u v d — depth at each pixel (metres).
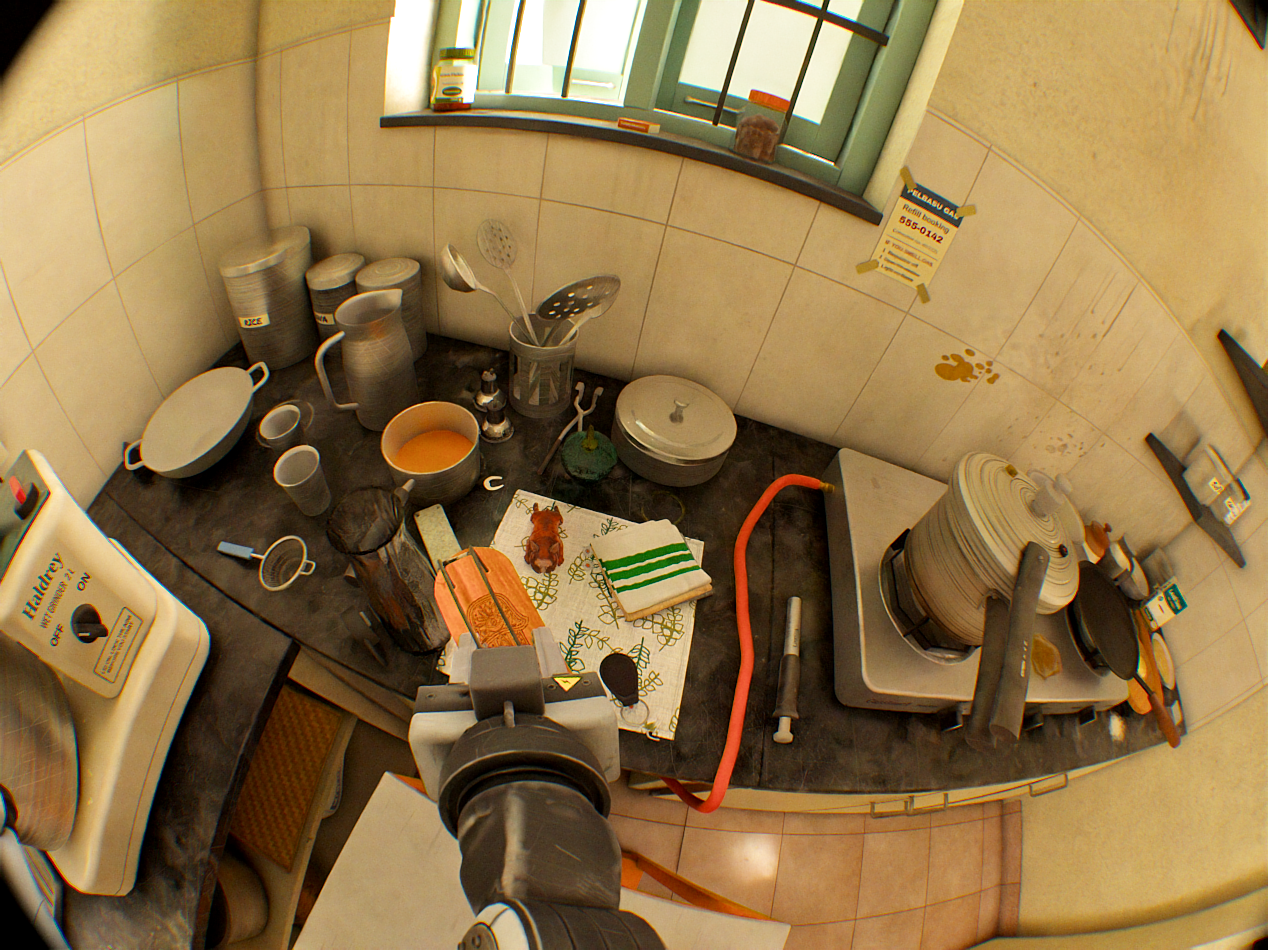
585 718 0.143
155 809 0.164
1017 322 0.546
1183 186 0.237
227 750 0.263
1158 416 0.538
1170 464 0.502
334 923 0.186
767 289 0.628
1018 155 0.370
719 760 0.415
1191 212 0.255
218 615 0.352
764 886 0.877
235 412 0.529
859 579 0.510
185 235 0.409
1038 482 0.583
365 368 0.515
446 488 0.524
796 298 0.628
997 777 0.421
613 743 0.146
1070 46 0.205
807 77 0.507
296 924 0.450
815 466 0.766
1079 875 0.550
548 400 0.672
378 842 0.262
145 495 0.392
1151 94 0.171
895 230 0.511
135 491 0.386
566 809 0.099
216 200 0.445
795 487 0.718
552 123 0.476
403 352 0.551
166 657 0.236
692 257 0.613
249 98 0.378
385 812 0.285
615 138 0.485
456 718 0.134
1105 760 0.432
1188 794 0.341
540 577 0.516
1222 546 0.423
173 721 0.230
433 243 0.645
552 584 0.513
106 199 0.197
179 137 0.281
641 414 0.647
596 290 0.444
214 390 0.515
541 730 0.121
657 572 0.542
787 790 0.404
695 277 0.636
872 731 0.461
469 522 0.543
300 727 0.579
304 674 0.438
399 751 0.895
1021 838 0.883
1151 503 0.692
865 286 0.586
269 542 0.438
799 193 0.511
